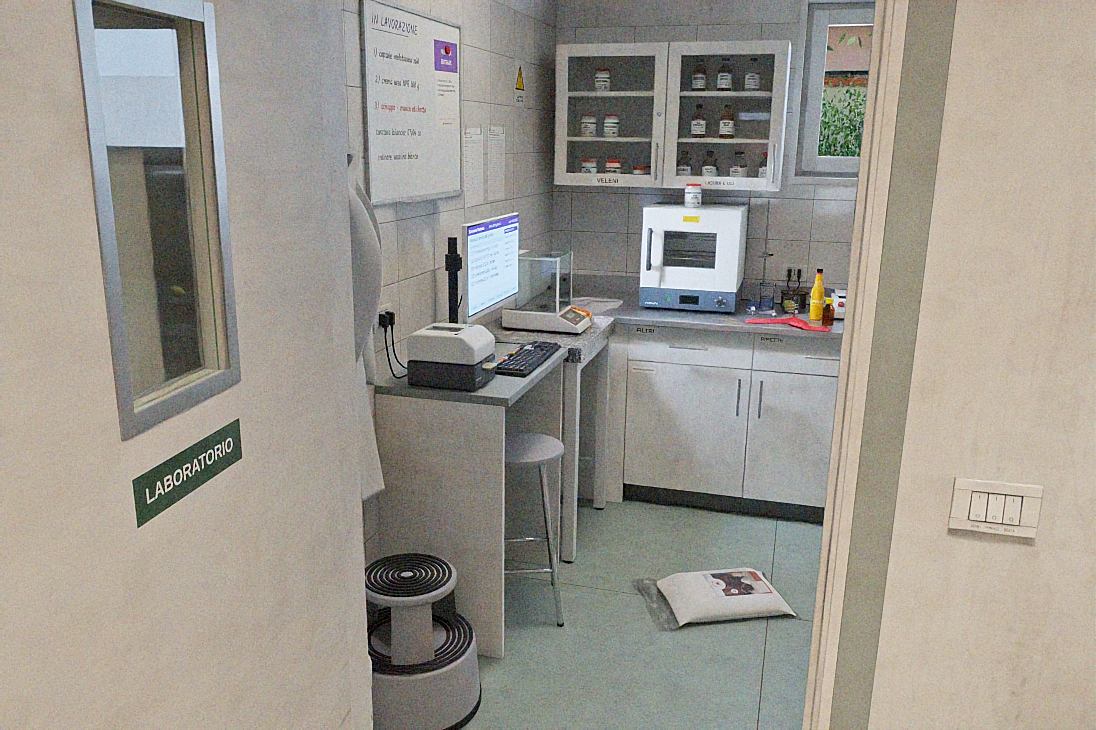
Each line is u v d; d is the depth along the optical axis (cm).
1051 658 131.6
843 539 135.3
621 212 451.1
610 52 401.0
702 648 298.4
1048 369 122.3
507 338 347.5
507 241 322.5
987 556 130.7
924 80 117.1
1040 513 127.1
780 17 408.6
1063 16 111.9
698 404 395.0
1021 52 114.2
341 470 170.4
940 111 117.4
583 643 300.5
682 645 300.0
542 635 305.0
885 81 119.2
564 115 413.8
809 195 423.3
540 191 436.6
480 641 291.7
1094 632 128.9
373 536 288.7
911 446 130.1
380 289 239.2
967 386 125.9
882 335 126.4
